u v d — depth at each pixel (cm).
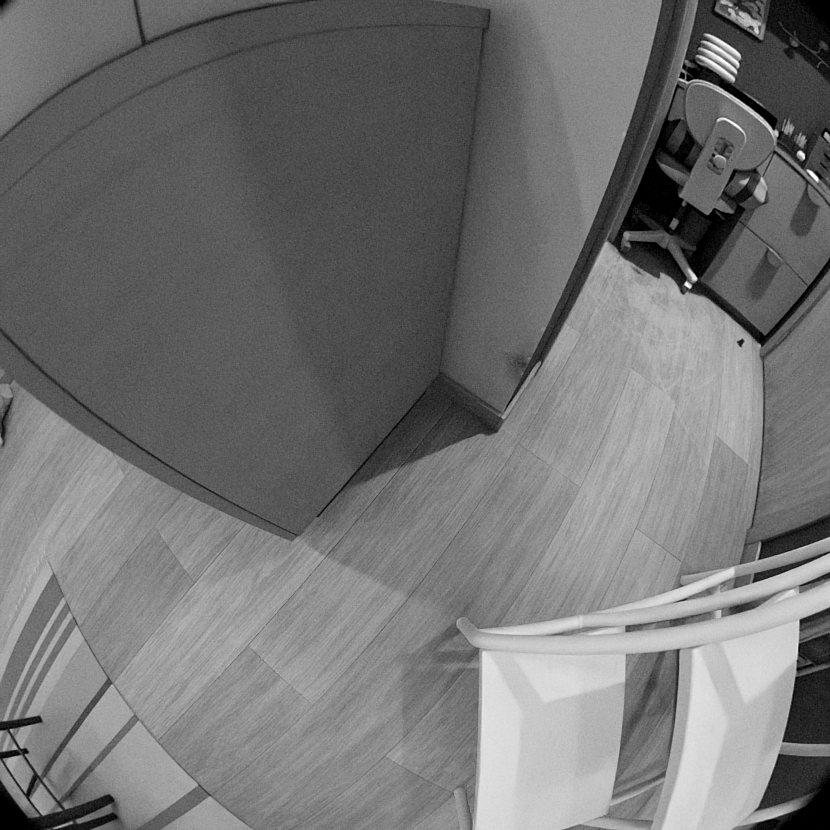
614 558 67.4
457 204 41.7
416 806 40.1
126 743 37.6
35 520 64.3
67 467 74.3
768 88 41.9
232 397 28.7
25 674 36.0
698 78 63.9
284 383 34.3
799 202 51.5
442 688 55.6
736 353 98.3
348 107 19.7
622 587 63.9
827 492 38.7
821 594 10.5
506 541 70.6
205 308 21.3
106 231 12.1
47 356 12.1
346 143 22.1
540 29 19.4
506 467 78.7
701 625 20.5
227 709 50.0
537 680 37.9
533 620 62.1
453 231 45.4
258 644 58.7
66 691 39.8
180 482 28.0
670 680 50.3
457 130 31.2
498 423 79.5
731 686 16.3
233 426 30.9
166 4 6.9
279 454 41.1
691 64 60.6
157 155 12.0
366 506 74.3
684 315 105.6
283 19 11.0
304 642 59.7
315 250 27.2
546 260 42.7
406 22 16.4
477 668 57.5
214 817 31.3
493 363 67.1
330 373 40.9
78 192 9.4
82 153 8.3
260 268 23.5
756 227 74.3
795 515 47.7
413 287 45.8
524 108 28.4
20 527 61.9
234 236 19.9
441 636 61.1
